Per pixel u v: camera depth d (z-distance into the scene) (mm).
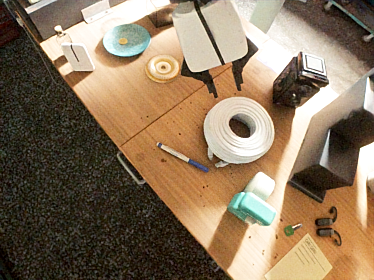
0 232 1126
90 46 589
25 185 1253
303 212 455
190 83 567
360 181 499
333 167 381
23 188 1245
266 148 449
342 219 455
